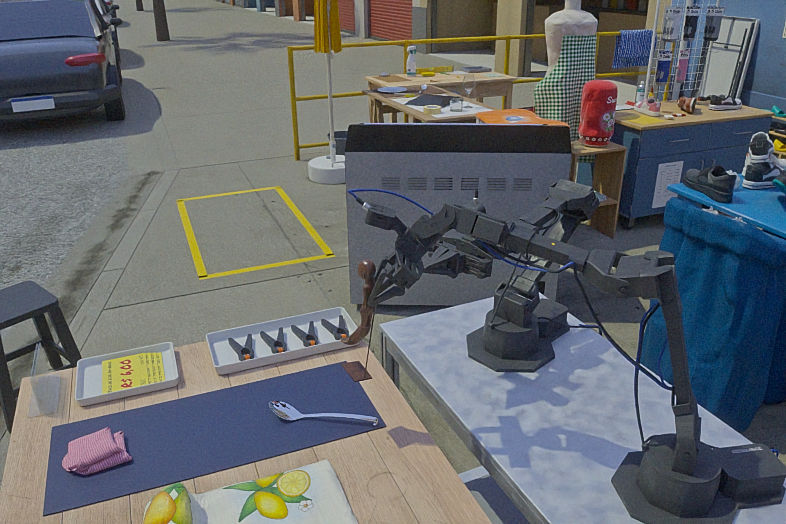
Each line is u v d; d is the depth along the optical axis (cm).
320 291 343.3
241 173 542.3
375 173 291.4
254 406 134.8
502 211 296.4
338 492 111.3
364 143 287.2
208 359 151.8
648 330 247.1
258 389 140.3
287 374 145.5
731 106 425.6
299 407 134.5
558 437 123.6
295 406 134.8
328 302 332.0
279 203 471.9
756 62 604.6
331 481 113.6
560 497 109.3
